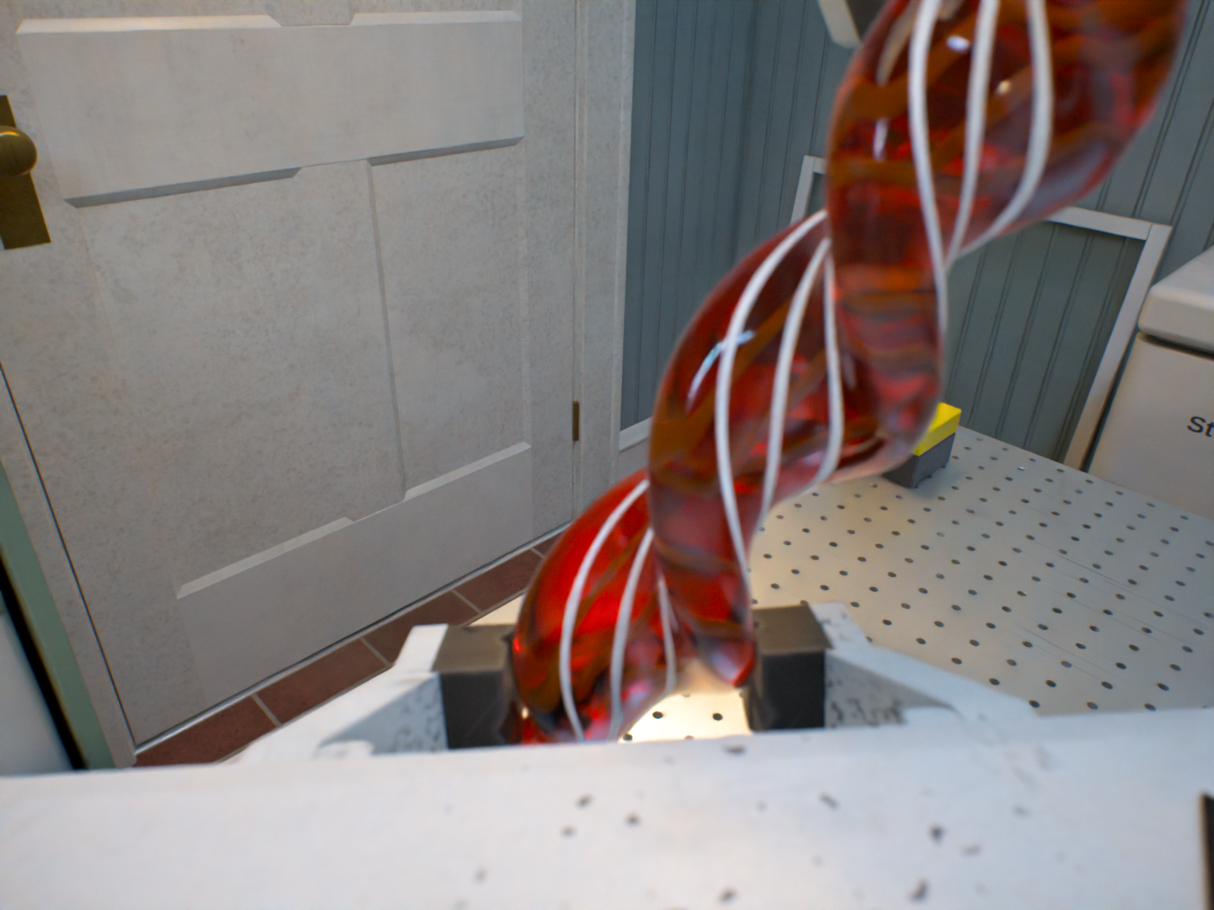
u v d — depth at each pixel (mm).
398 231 1377
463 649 115
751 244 1964
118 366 1148
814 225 84
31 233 1016
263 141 1168
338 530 1504
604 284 1721
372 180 1310
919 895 57
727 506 86
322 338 1347
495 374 1642
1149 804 64
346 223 1300
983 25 65
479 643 117
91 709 513
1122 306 1431
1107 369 1467
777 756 72
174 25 1046
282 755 90
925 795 66
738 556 89
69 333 1087
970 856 60
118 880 62
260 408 1321
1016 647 568
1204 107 1289
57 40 968
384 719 101
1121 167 1392
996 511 710
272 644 1495
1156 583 632
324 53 1183
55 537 1149
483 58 1361
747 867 60
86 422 1141
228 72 1105
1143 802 64
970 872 58
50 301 1059
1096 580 633
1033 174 68
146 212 1105
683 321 1975
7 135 915
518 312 1624
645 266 1811
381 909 58
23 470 1089
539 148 1506
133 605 1284
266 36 1122
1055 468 774
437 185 1396
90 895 61
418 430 1558
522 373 1691
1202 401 912
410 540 1635
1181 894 55
